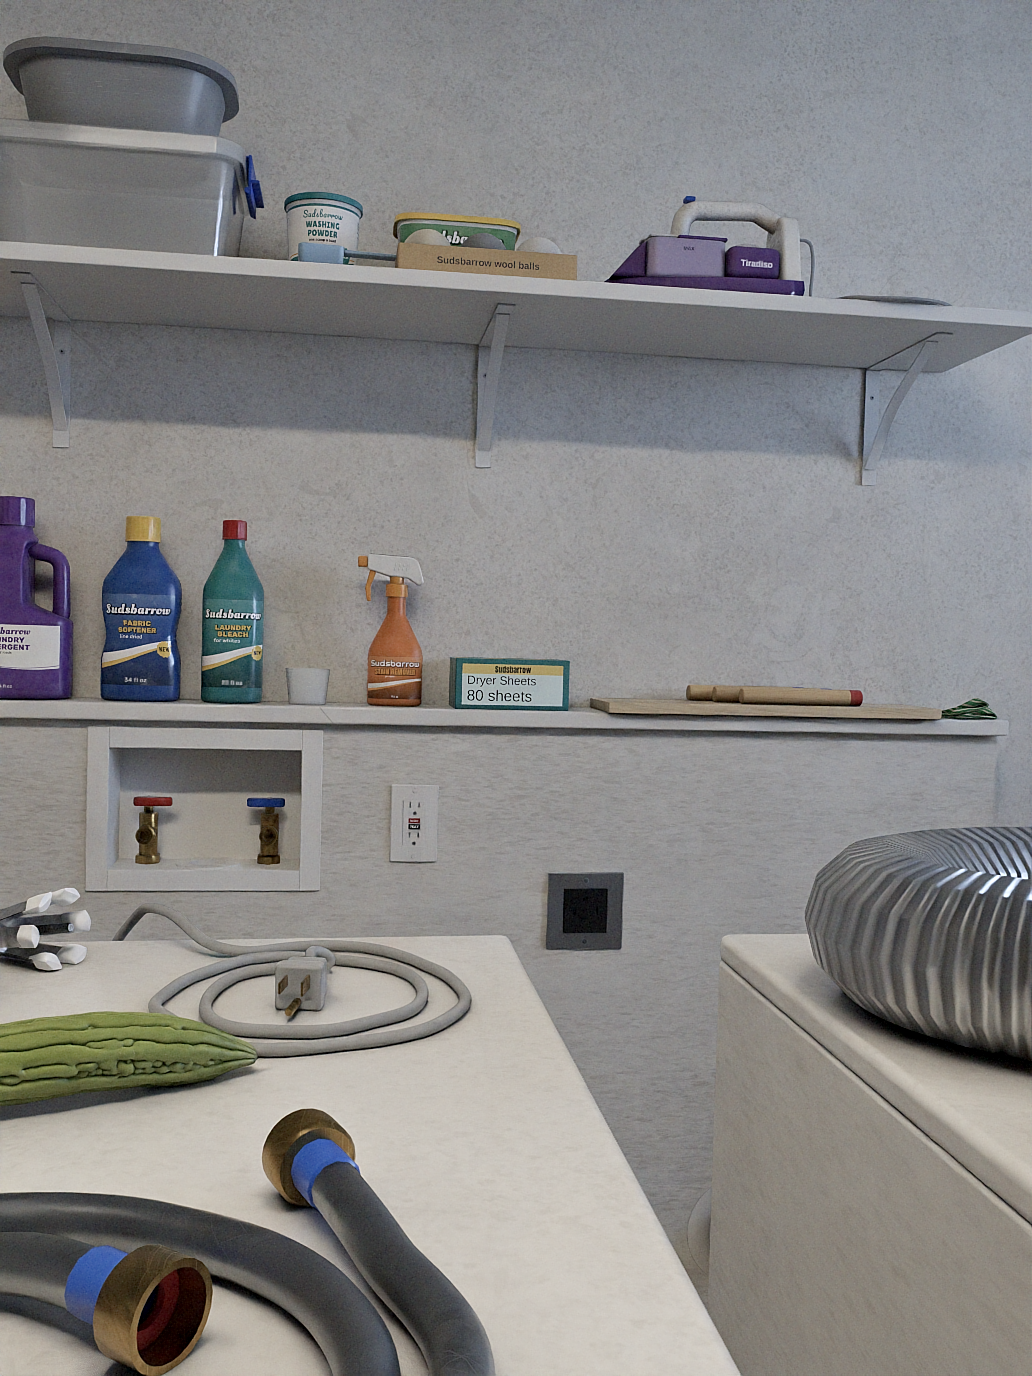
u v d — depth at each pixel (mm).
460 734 1838
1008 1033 638
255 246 1877
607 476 1965
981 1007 642
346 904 1825
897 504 2033
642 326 1787
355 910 1827
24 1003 714
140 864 1823
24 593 1755
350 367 1903
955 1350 576
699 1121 1913
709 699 1956
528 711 1832
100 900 1776
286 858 1901
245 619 1800
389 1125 550
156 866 1811
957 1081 633
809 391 2005
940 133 2019
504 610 1951
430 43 1901
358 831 1823
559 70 1929
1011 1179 533
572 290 1642
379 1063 627
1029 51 2034
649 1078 1899
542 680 1843
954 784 1949
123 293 1688
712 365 1981
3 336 1832
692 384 1978
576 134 1937
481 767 1844
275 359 1887
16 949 813
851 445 2018
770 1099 826
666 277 1718
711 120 1966
